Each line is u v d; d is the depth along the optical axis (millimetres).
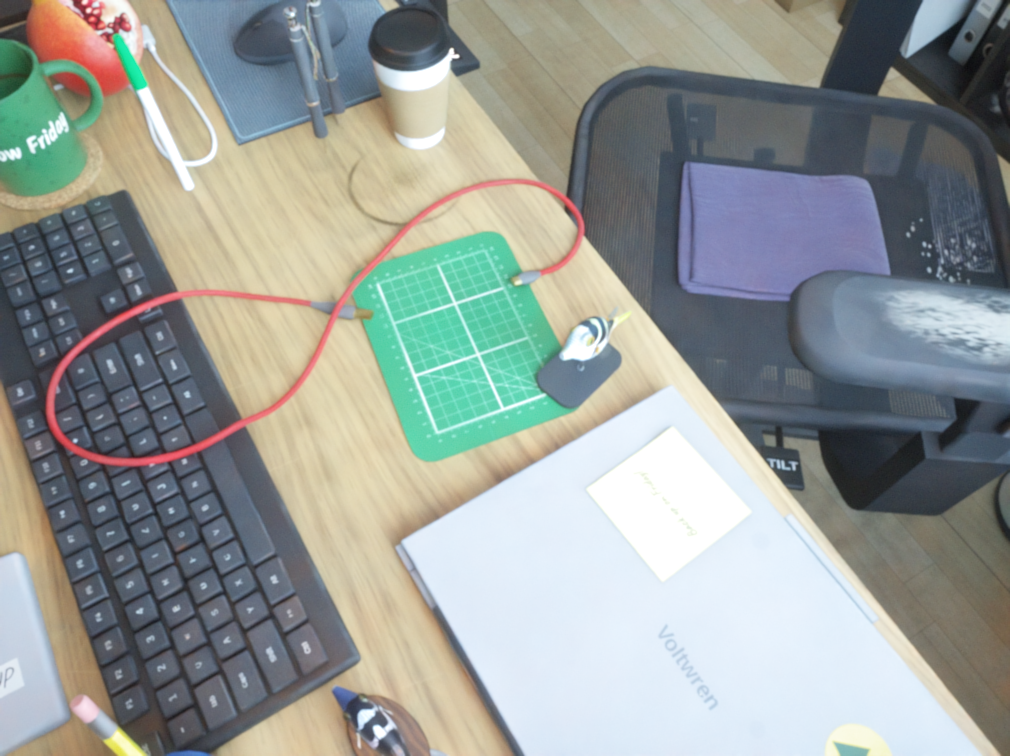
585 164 984
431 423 566
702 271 862
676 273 869
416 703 474
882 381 512
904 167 988
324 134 677
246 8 796
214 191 677
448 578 493
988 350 509
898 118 988
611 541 506
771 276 859
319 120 664
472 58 820
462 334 604
